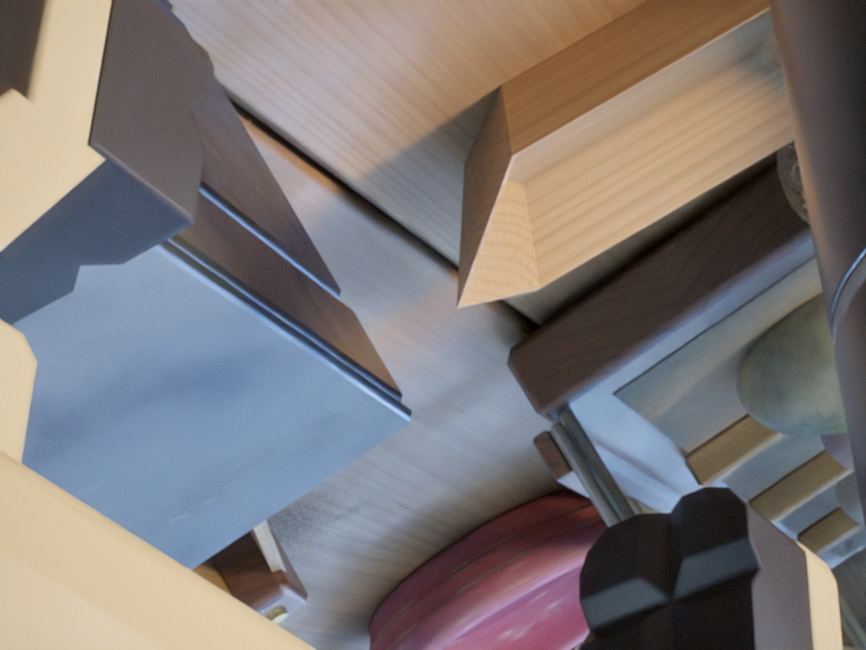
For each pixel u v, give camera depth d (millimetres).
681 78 522
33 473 112
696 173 533
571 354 601
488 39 455
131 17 146
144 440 301
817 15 288
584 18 470
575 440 602
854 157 278
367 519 683
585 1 464
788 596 191
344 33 422
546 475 744
